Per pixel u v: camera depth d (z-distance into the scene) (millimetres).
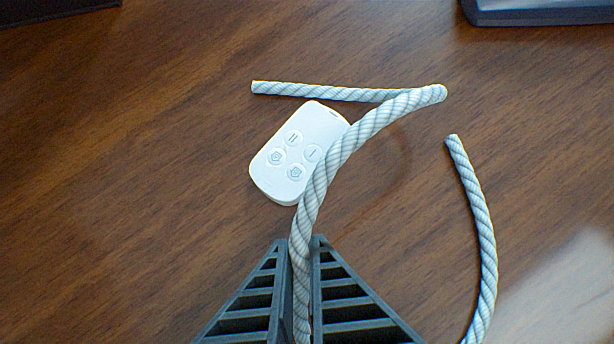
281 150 222
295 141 222
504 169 221
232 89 250
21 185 241
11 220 234
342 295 130
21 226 233
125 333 210
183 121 246
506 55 243
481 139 228
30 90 262
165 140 243
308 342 167
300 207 142
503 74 239
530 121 229
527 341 194
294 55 254
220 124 243
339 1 265
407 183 223
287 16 264
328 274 138
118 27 272
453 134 222
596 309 196
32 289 221
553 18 236
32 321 215
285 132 225
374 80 244
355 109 239
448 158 226
